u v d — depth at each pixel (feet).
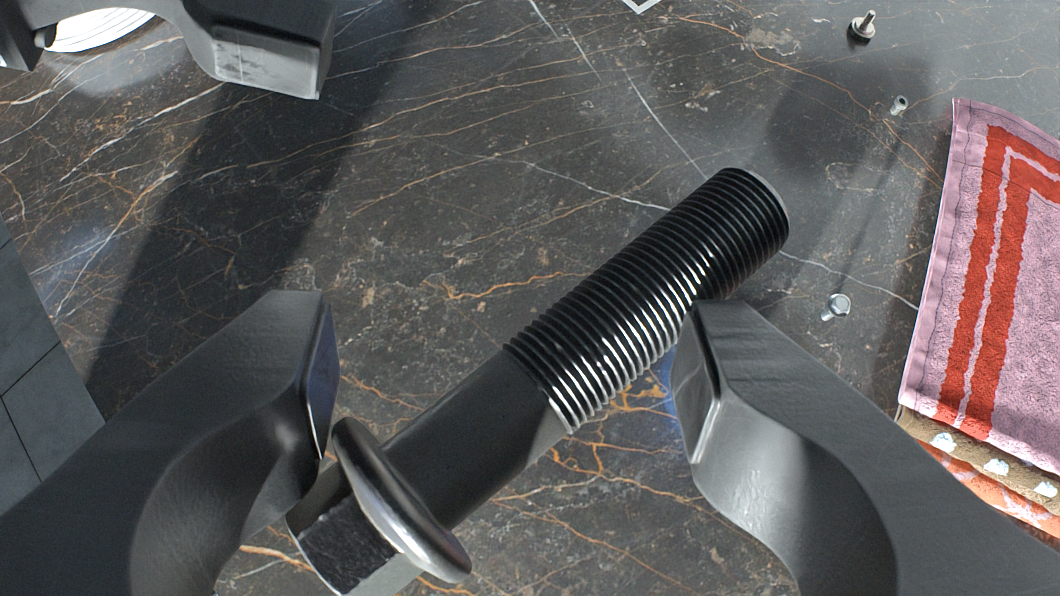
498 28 1.549
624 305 0.356
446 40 1.535
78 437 3.795
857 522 0.261
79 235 1.371
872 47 1.572
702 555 1.207
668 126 1.477
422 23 1.550
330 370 0.349
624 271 0.366
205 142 1.444
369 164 1.432
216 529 0.281
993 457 1.175
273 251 1.367
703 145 1.464
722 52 1.545
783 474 0.296
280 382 0.287
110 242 1.367
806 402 0.297
